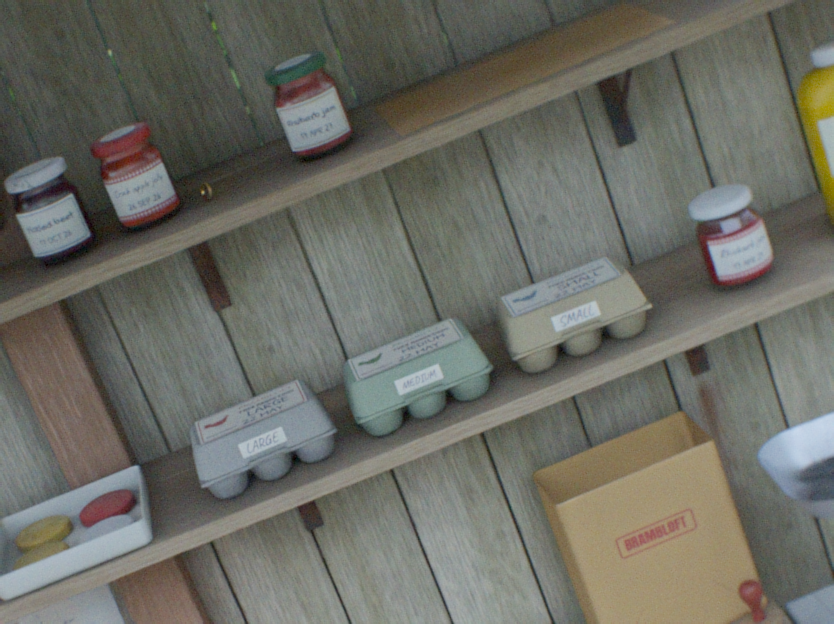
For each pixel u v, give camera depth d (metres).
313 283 2.124
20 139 2.034
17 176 1.891
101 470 2.092
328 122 1.881
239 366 2.149
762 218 2.137
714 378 2.218
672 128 2.109
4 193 1.976
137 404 2.151
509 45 2.047
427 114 1.899
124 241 1.897
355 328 2.148
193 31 2.015
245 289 2.118
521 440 2.218
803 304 2.198
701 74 2.092
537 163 2.106
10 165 2.042
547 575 2.282
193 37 2.017
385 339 2.157
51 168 1.876
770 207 2.153
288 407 1.955
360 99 2.060
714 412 2.233
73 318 2.102
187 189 2.001
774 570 2.313
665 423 2.208
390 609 2.273
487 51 2.057
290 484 1.951
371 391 1.944
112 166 1.880
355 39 2.037
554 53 1.931
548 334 1.942
